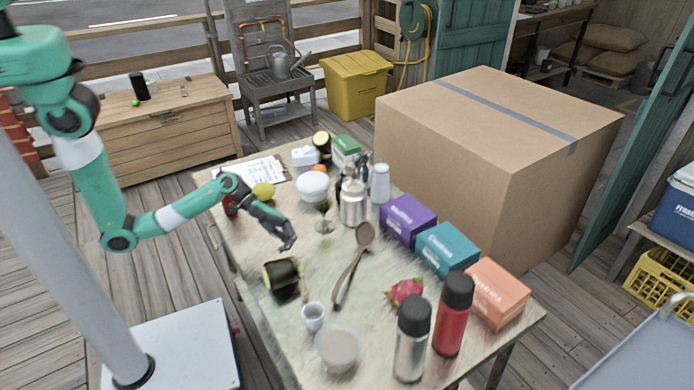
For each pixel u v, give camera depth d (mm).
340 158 1670
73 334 2063
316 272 1258
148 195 3011
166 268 2414
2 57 794
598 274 2322
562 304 2157
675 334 1078
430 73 3604
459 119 1962
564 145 1748
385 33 4405
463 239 1247
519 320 1105
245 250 1341
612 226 2477
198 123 3072
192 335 1707
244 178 1676
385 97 2188
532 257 2249
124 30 2981
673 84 1712
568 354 1931
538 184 1780
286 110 3718
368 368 1001
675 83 1726
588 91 4435
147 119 2853
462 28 2599
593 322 2066
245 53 3504
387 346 1048
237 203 1228
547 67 4283
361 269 1265
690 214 1834
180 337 1700
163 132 2962
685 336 1074
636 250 2473
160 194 3019
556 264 2389
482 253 1895
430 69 3586
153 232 1211
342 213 1413
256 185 1524
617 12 4868
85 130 965
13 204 993
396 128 2119
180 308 2178
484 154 1696
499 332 1076
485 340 1058
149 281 2335
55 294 1188
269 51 3637
